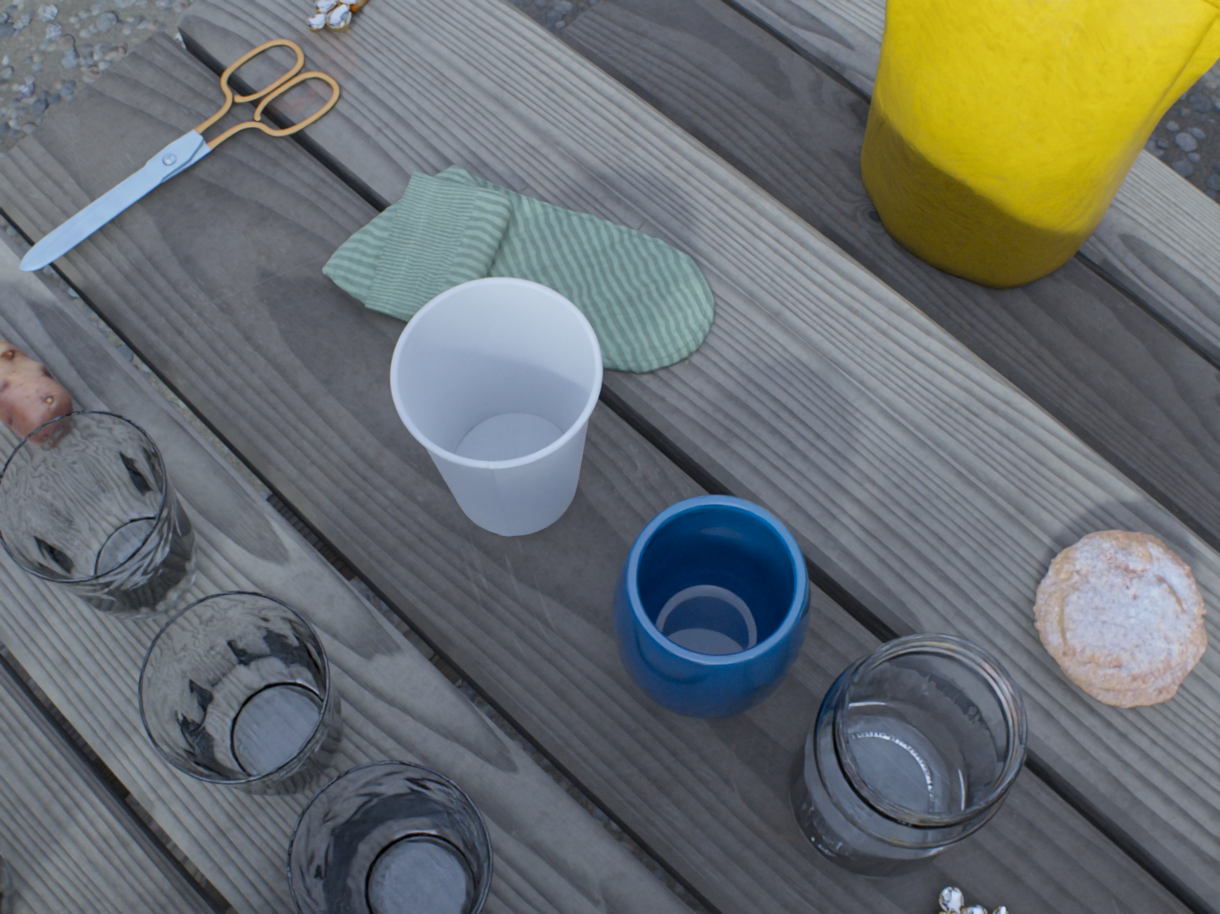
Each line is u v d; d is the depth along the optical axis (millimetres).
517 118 754
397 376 570
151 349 705
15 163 752
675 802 611
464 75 766
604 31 1141
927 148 935
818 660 635
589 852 603
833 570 654
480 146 747
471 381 644
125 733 626
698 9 1149
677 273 708
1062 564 631
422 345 593
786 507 664
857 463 672
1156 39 806
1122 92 833
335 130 754
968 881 594
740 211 728
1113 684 602
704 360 695
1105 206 990
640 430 707
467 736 624
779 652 547
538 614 646
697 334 695
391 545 660
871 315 703
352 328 705
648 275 708
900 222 1024
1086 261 1061
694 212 728
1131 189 1075
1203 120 1650
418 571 655
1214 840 597
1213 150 1632
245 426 685
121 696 633
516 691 632
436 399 628
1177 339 1023
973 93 882
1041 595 629
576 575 653
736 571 633
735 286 711
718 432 680
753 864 600
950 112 898
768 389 688
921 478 669
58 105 1687
